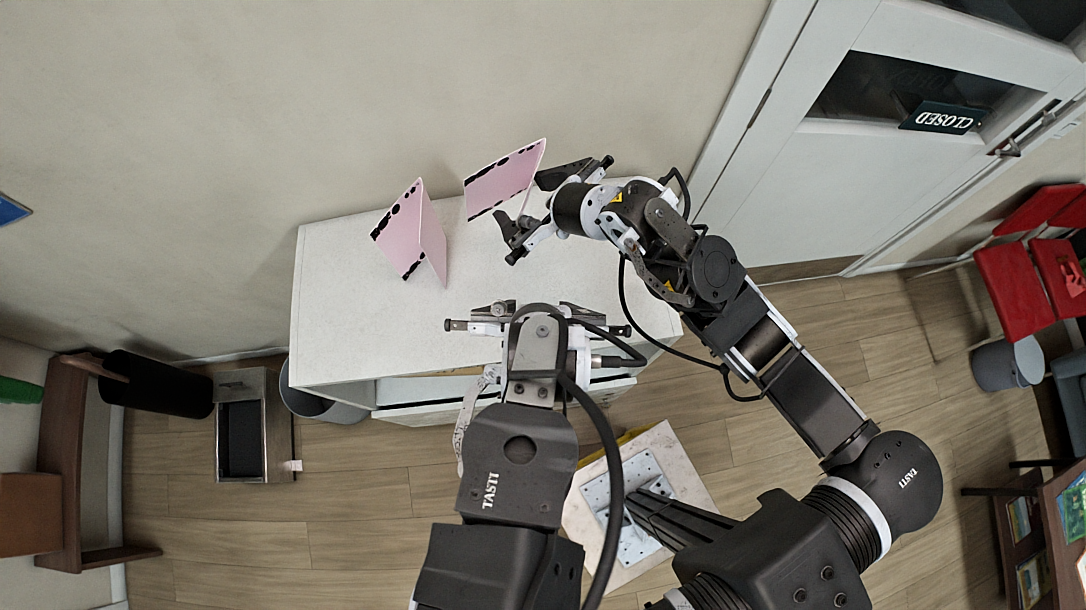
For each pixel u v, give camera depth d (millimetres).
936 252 1567
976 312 1644
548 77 563
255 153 580
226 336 1313
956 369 1548
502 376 276
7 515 721
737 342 447
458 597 177
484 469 215
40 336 983
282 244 851
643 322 730
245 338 1363
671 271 395
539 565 185
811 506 335
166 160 528
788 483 1420
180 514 1347
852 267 1604
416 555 1349
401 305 740
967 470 1388
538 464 218
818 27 487
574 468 217
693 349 1595
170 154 520
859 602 255
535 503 204
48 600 852
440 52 492
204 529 1335
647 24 486
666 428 1045
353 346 716
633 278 757
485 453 220
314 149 610
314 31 415
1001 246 1251
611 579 924
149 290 895
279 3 365
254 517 1366
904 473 311
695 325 423
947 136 762
